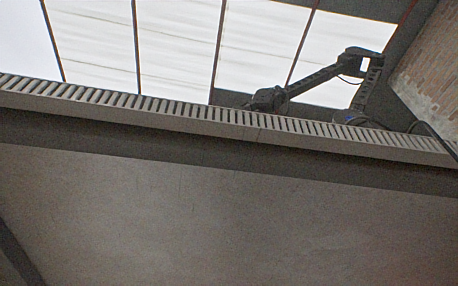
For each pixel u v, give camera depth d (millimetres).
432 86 3932
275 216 633
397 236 690
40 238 686
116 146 425
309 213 625
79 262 777
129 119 418
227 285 902
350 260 780
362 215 630
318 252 750
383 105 5225
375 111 5320
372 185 493
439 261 776
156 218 636
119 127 432
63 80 5022
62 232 670
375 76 854
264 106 758
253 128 431
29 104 399
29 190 560
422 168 500
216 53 4567
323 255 762
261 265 805
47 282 860
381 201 593
